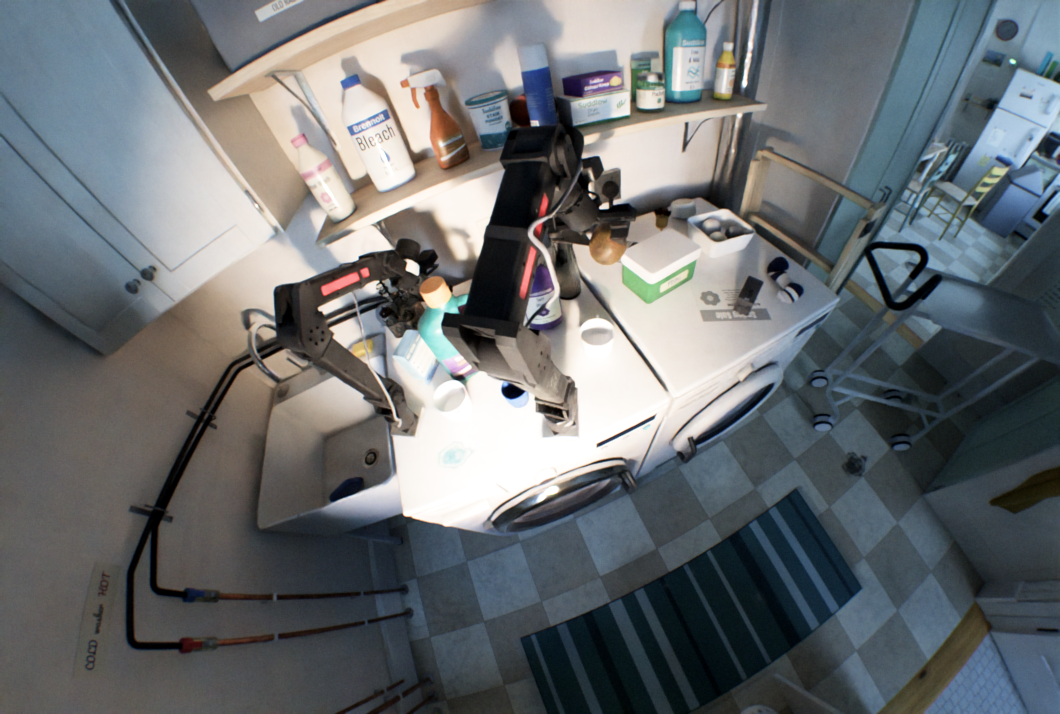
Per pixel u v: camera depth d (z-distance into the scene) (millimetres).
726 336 734
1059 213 483
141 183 330
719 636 953
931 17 339
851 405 1371
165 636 364
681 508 1323
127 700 222
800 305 740
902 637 693
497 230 297
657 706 842
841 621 833
